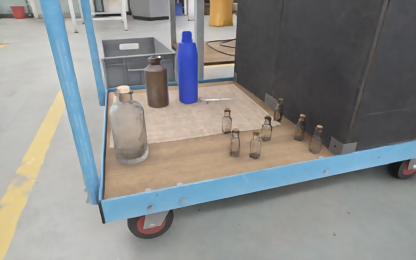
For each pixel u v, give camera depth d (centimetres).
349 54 52.2
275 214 65.7
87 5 79.3
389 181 76.5
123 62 113.2
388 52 49.3
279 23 73.3
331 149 60.3
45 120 114.9
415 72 53.4
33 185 76.4
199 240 59.1
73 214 66.4
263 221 63.7
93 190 49.0
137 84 120.2
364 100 52.9
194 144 64.2
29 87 154.7
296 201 69.6
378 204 68.4
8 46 271.7
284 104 76.2
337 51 55.0
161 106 83.1
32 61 212.3
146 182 51.7
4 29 395.3
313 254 55.7
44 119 115.8
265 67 83.7
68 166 84.5
